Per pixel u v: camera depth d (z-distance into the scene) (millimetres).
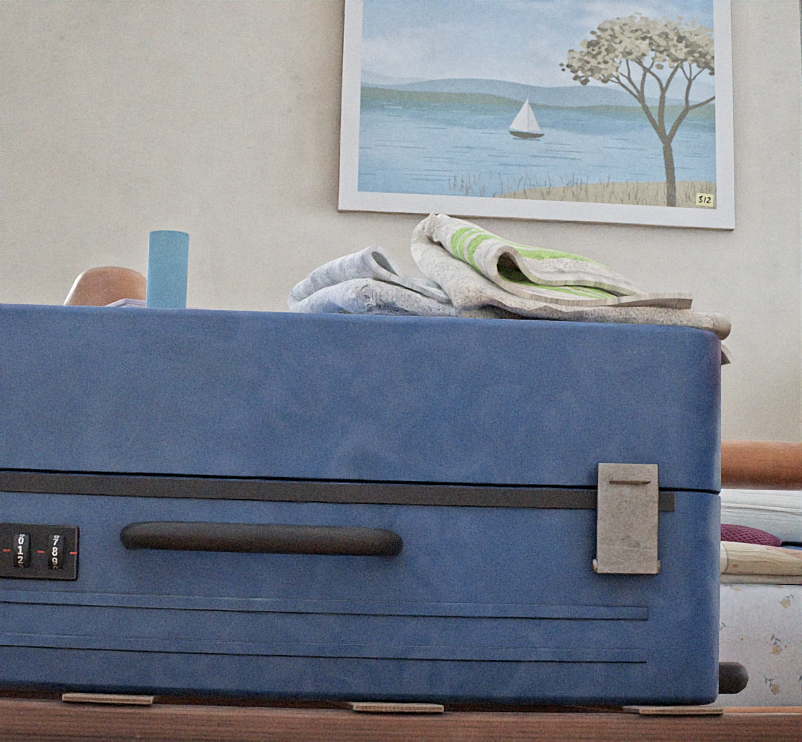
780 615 1677
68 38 3702
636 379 1160
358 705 1074
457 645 1129
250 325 1148
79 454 1129
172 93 3708
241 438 1138
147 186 3676
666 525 1148
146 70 3709
